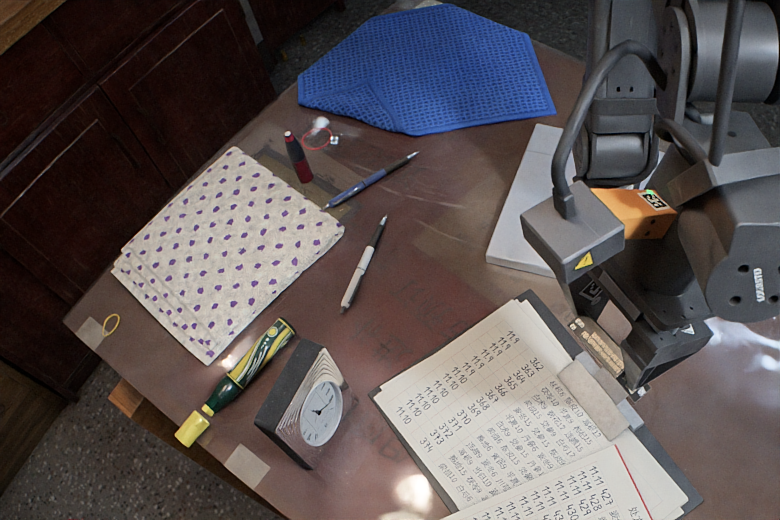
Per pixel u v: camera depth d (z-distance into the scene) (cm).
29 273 133.3
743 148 32.3
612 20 46.3
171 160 148.3
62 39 107.5
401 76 79.9
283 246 72.1
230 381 67.7
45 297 141.8
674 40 28.6
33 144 114.2
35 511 166.9
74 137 120.3
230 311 70.3
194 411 67.2
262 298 70.8
